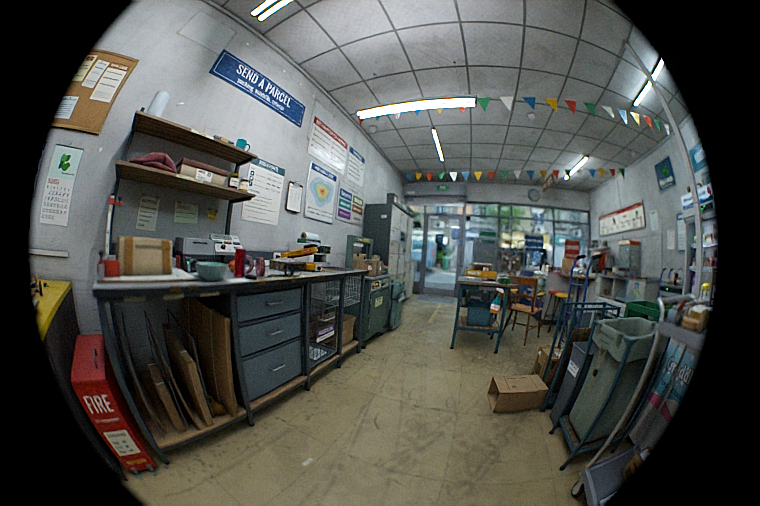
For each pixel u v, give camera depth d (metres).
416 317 3.426
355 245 3.108
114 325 0.495
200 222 1.186
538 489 0.266
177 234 1.022
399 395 1.321
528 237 4.542
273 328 1.064
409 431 0.934
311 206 2.333
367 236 3.506
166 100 0.601
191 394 0.597
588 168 2.652
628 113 0.833
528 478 0.371
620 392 0.297
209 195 1.174
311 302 2.434
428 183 5.606
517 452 0.587
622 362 0.325
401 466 0.659
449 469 0.602
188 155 1.007
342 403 1.187
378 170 4.010
